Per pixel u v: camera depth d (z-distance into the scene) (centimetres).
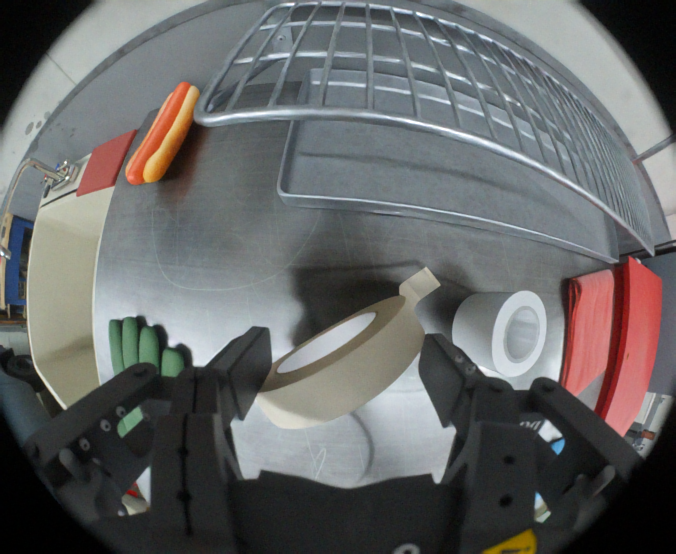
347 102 17.3
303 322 15.5
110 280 15.5
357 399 6.4
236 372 6.0
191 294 15.5
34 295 20.0
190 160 16.9
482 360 11.7
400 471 14.0
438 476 13.8
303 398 6.5
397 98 17.5
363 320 12.8
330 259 16.0
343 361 6.6
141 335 13.8
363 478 13.9
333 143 16.7
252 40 12.0
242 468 13.8
